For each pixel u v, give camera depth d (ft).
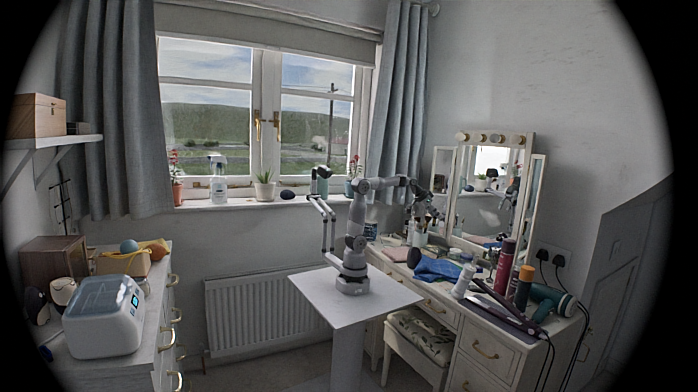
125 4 3.250
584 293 3.426
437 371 3.892
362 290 3.866
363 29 5.614
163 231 4.568
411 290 4.060
